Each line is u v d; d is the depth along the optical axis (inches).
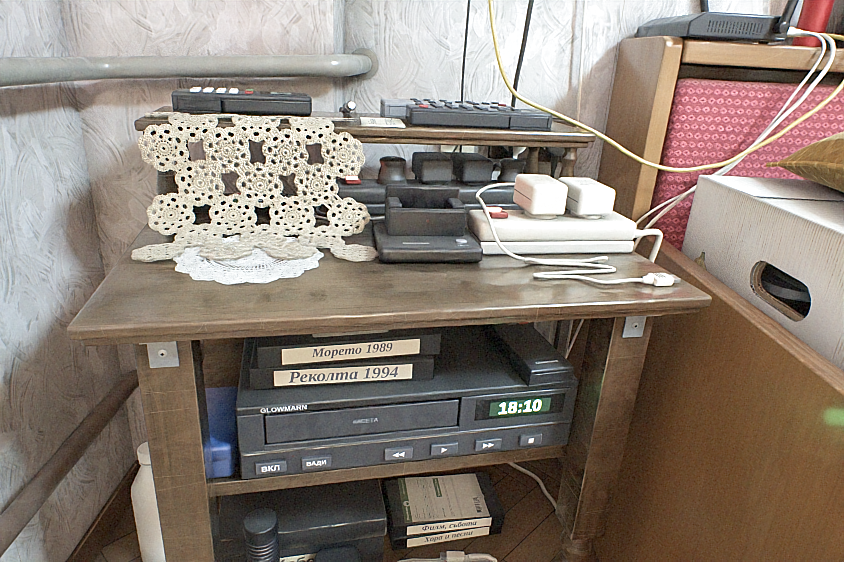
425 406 23.07
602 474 24.59
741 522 20.36
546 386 24.05
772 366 19.05
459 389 23.18
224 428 23.12
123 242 33.36
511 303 19.05
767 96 29.53
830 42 28.13
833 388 16.35
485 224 23.07
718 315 22.42
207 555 21.40
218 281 19.36
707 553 22.45
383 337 22.83
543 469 43.69
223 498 34.23
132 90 30.26
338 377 22.79
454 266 22.09
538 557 35.91
